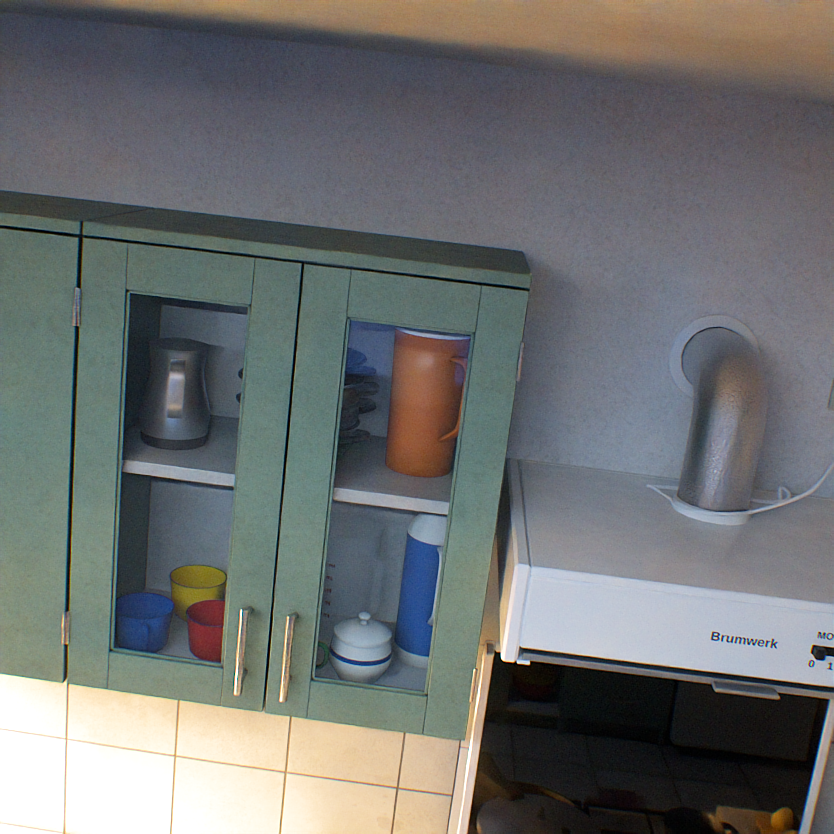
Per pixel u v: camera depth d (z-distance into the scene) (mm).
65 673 1502
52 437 1409
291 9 1148
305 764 1855
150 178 1638
